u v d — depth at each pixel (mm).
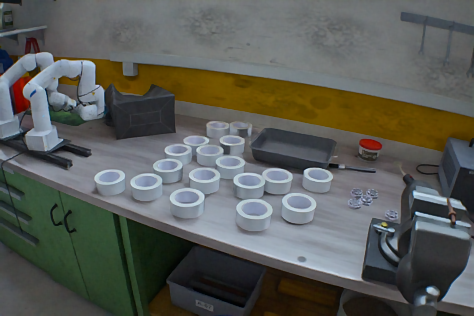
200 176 1305
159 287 1687
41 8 2167
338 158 1525
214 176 1278
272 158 1438
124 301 1480
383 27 1353
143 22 1864
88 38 2084
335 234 1033
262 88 1728
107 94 1741
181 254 1849
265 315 1486
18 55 2478
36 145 1422
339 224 1080
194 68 1806
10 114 1574
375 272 833
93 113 1611
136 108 1606
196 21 1728
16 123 1604
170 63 1853
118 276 1403
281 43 1590
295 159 1394
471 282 801
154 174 1253
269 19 1564
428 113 1409
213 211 1138
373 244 910
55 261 1647
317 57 1543
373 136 1573
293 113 1710
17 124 1614
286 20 1532
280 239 1012
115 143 1608
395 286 820
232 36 1680
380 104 1498
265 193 1247
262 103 1761
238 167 1321
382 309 1303
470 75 1253
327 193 1253
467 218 1088
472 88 1269
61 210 1394
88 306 1721
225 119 1894
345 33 1440
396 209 1154
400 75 1404
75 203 1318
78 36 2115
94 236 1353
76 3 2014
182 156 1407
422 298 570
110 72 2115
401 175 1389
